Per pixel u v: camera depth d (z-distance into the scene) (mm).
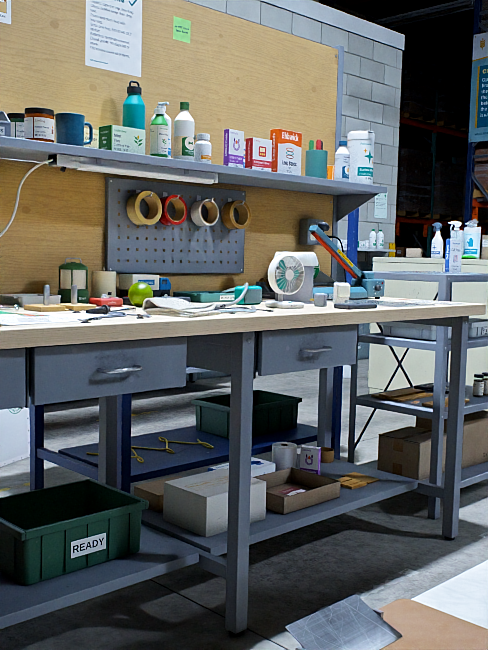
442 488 2988
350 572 2644
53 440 4377
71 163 2194
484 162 11068
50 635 2160
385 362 5916
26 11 2300
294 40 3101
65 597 1956
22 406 1642
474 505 3399
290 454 3093
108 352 1783
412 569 2682
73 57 2421
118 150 2300
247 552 2174
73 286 2124
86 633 2177
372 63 7924
